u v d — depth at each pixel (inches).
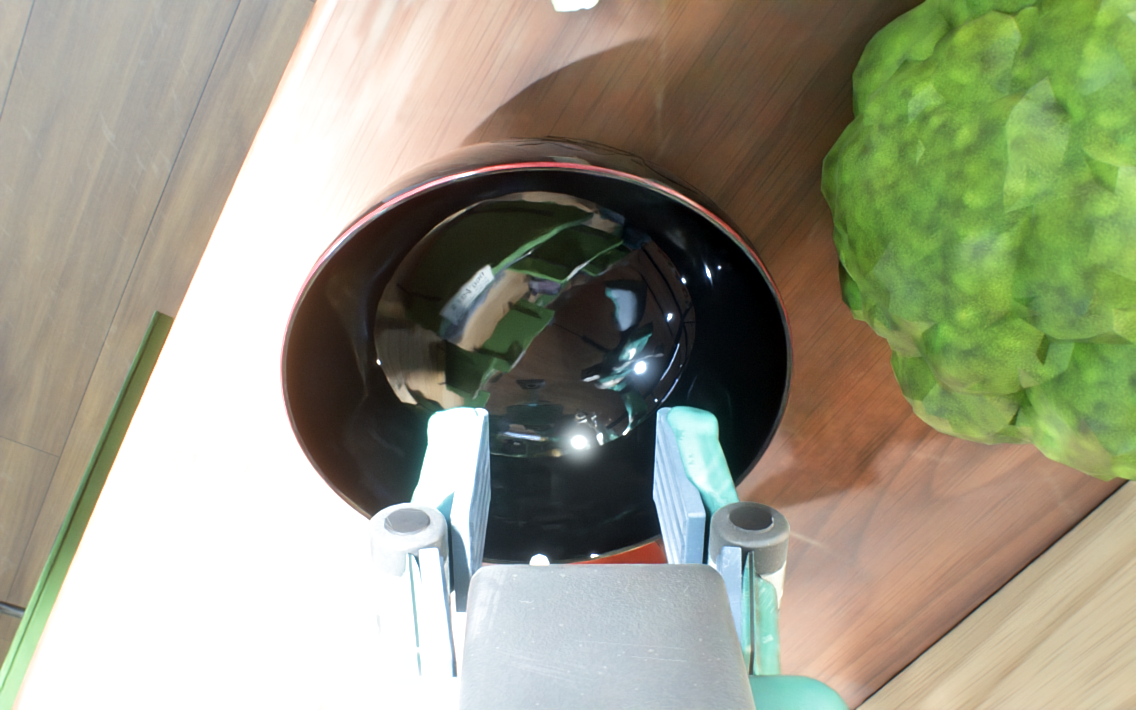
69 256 50.23
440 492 8.24
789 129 13.58
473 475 8.52
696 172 13.90
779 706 5.45
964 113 9.97
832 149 11.77
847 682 20.99
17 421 56.27
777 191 14.13
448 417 9.30
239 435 16.28
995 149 9.47
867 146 10.85
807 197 14.21
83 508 39.13
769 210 14.30
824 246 14.70
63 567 36.94
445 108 13.18
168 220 49.34
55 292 51.43
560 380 14.90
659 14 12.58
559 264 13.99
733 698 4.36
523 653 4.60
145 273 51.04
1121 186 8.78
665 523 9.22
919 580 19.18
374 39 12.60
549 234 13.65
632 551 16.39
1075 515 18.34
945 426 11.47
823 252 14.76
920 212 10.05
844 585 19.15
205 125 46.54
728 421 13.71
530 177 12.86
